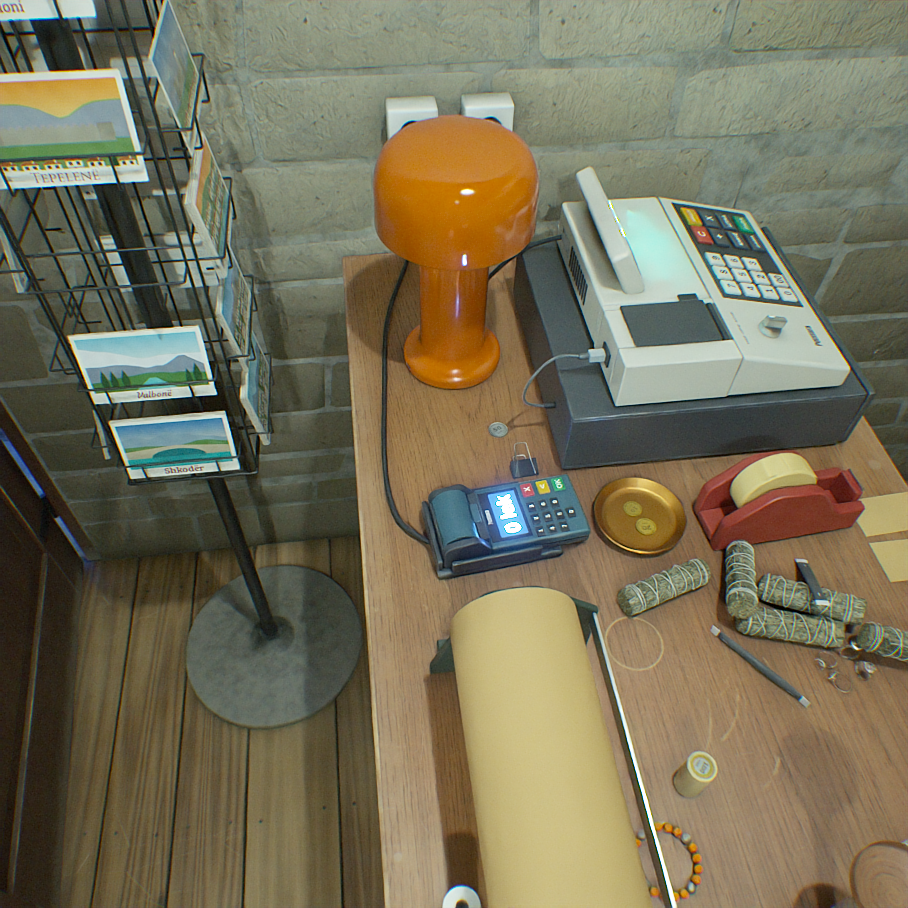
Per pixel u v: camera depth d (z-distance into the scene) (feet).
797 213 4.433
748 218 3.398
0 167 2.321
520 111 3.744
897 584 2.733
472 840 2.184
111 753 5.263
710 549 2.814
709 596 2.691
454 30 3.410
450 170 2.549
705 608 2.661
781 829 2.215
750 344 2.757
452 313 3.065
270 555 6.277
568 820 1.671
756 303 2.949
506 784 1.754
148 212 3.900
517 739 1.795
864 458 3.099
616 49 3.570
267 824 4.993
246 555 4.775
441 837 2.187
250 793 5.112
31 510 5.290
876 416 6.059
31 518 5.266
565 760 1.753
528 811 1.697
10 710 4.497
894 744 2.374
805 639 2.533
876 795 2.278
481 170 2.556
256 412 3.551
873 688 2.487
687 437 2.957
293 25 3.309
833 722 2.415
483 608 2.023
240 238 4.092
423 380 3.307
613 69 3.645
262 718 5.373
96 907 4.678
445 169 2.551
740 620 2.571
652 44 3.575
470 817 2.222
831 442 3.109
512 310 3.639
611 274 2.977
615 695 2.138
